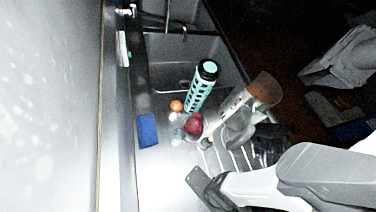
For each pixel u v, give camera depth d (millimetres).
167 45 931
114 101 274
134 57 709
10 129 87
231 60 887
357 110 2007
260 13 2644
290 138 1766
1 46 87
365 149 137
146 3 1108
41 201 104
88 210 177
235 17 2756
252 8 2914
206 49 1047
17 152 90
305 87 2357
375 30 280
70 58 177
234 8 2762
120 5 599
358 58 268
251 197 273
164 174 483
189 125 578
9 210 80
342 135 1860
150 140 506
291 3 2567
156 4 1131
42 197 106
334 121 1899
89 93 229
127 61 462
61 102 146
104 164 220
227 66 933
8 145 84
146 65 701
